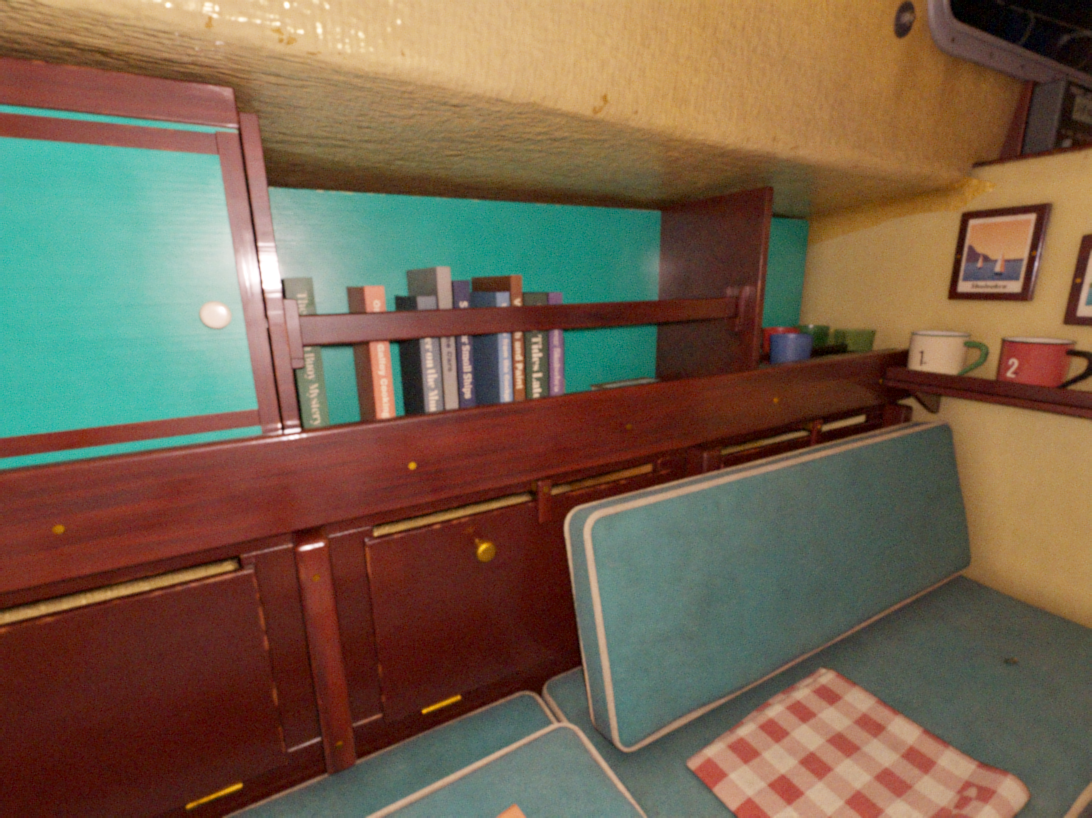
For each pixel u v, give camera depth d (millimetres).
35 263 370
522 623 629
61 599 646
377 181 686
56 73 352
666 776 534
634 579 553
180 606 447
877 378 872
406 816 435
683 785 524
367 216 667
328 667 494
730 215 757
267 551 484
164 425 425
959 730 582
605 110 490
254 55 361
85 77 359
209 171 407
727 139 576
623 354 908
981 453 857
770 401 751
